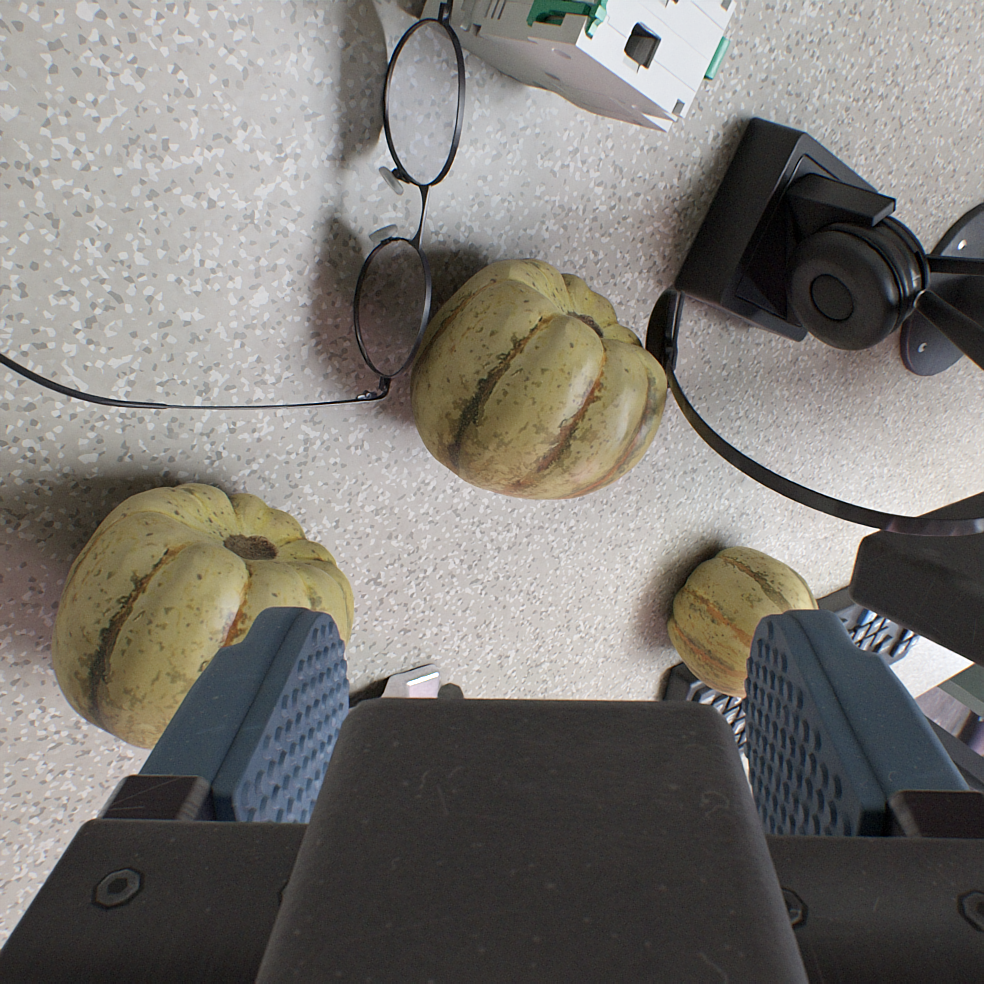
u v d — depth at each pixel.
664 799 0.058
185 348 0.289
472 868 0.053
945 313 0.350
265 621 0.133
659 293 0.412
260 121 0.269
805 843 0.081
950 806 0.092
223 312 0.291
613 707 0.067
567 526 0.455
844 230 0.364
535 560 0.453
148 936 0.074
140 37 0.240
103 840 0.084
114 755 0.352
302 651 0.127
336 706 0.147
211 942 0.074
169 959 0.072
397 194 0.308
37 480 0.281
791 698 0.122
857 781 0.099
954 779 0.098
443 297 0.340
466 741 0.064
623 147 0.357
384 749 0.063
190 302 0.283
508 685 0.493
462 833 0.056
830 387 0.544
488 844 0.055
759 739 0.138
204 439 0.309
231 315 0.293
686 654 0.536
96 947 0.073
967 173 0.519
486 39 0.265
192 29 0.246
